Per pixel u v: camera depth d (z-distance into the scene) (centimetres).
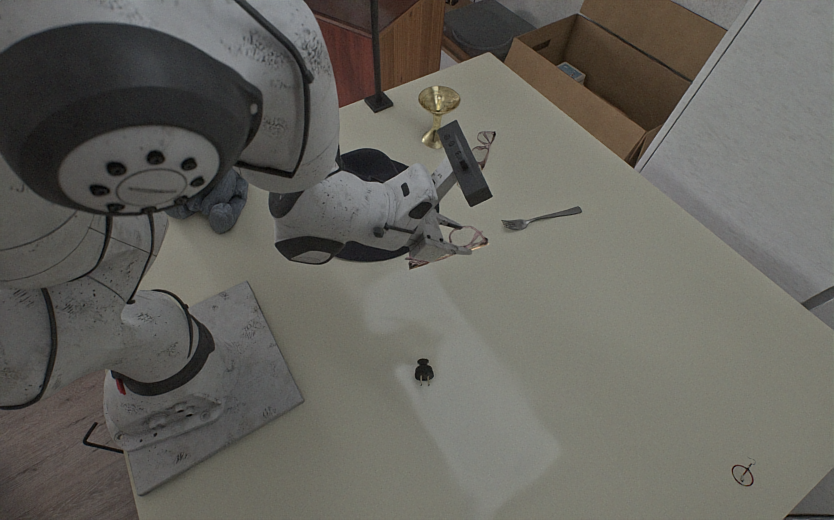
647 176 110.4
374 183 55.0
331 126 33.8
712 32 135.4
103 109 16.1
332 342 77.4
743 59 80.6
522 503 63.7
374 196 52.8
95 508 140.3
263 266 86.1
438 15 169.3
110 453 149.4
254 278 84.6
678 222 92.8
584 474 65.9
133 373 53.6
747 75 81.3
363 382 73.5
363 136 107.2
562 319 80.1
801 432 69.4
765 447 68.1
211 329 76.8
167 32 18.5
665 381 73.8
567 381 73.7
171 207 23.2
